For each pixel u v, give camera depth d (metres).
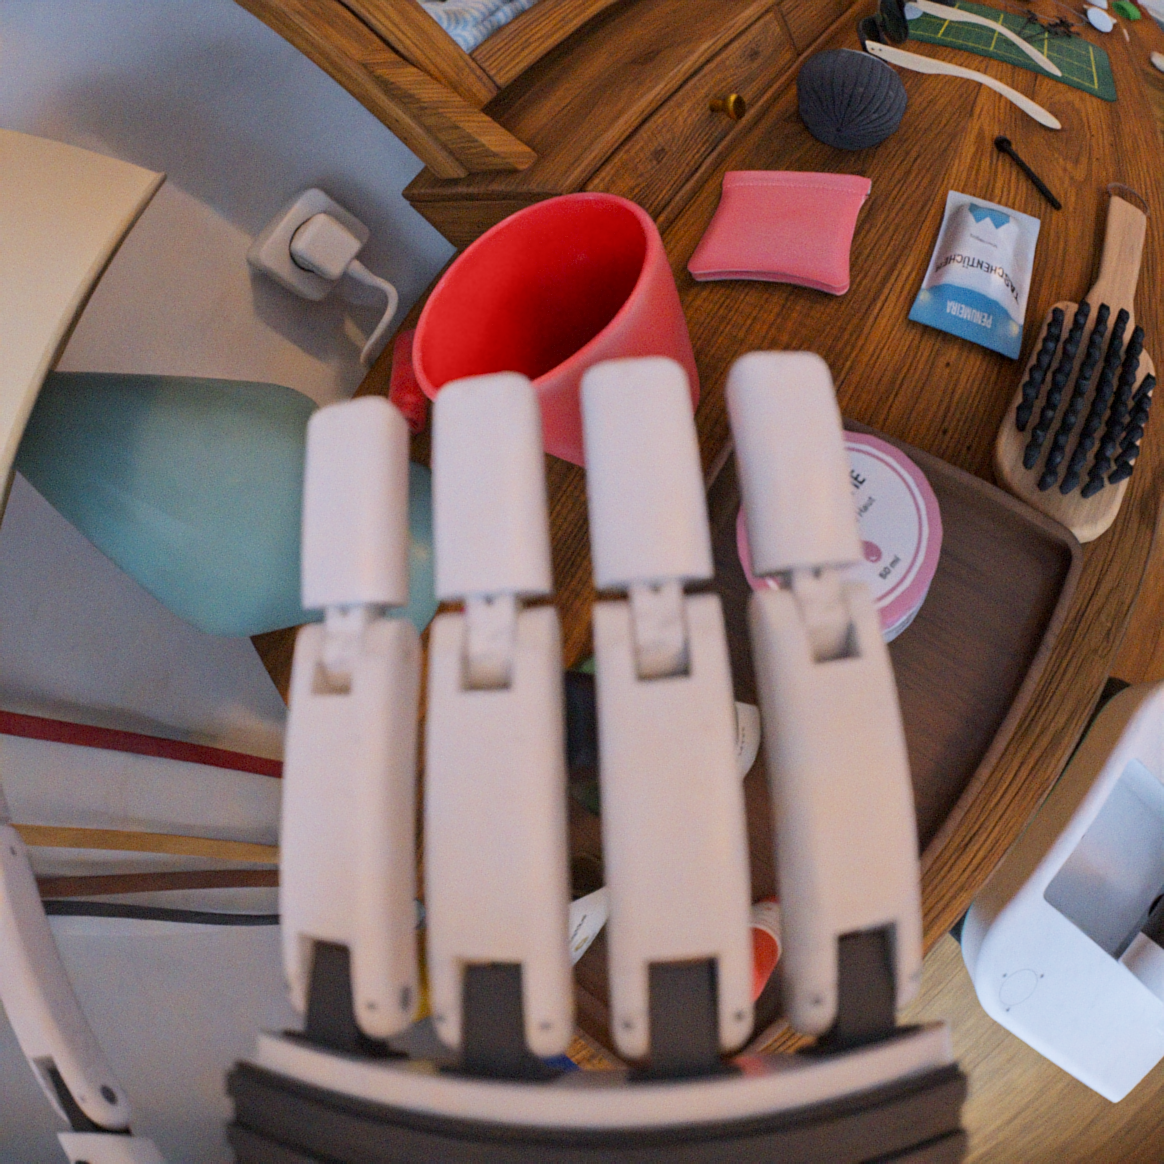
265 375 0.362
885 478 0.153
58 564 0.290
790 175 0.247
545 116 0.263
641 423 0.067
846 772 0.053
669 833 0.053
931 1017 0.656
